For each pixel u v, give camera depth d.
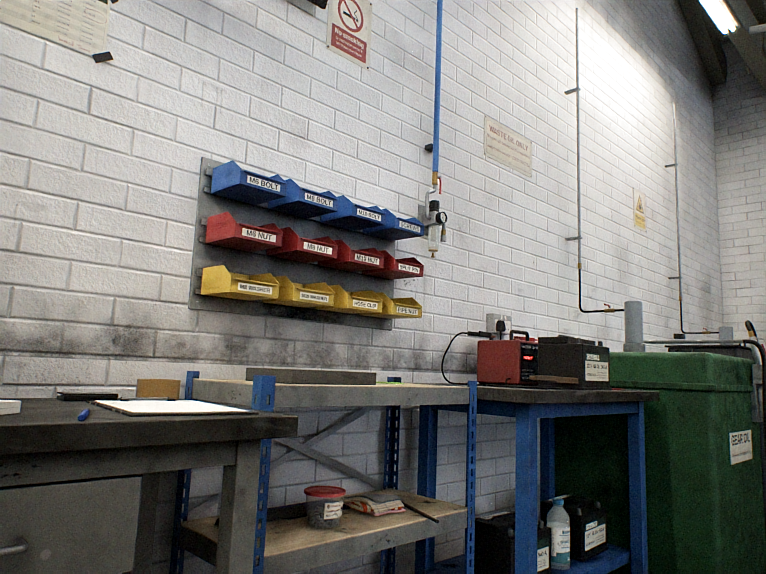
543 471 2.624
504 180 2.750
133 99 1.518
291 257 1.764
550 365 2.098
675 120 4.566
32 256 1.325
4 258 1.285
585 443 2.673
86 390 1.384
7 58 1.319
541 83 3.077
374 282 2.073
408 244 2.235
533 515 1.744
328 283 1.922
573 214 3.222
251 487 1.058
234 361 1.668
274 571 1.256
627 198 3.774
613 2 3.858
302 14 1.947
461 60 2.576
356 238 2.027
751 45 4.281
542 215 2.978
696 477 2.323
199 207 1.614
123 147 1.490
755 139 5.055
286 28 1.894
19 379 1.288
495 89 2.755
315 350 1.878
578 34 3.252
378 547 1.475
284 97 1.867
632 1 4.104
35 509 0.819
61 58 1.401
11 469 0.802
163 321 1.529
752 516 2.573
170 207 1.567
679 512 2.351
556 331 2.990
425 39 2.406
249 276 1.696
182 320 1.567
